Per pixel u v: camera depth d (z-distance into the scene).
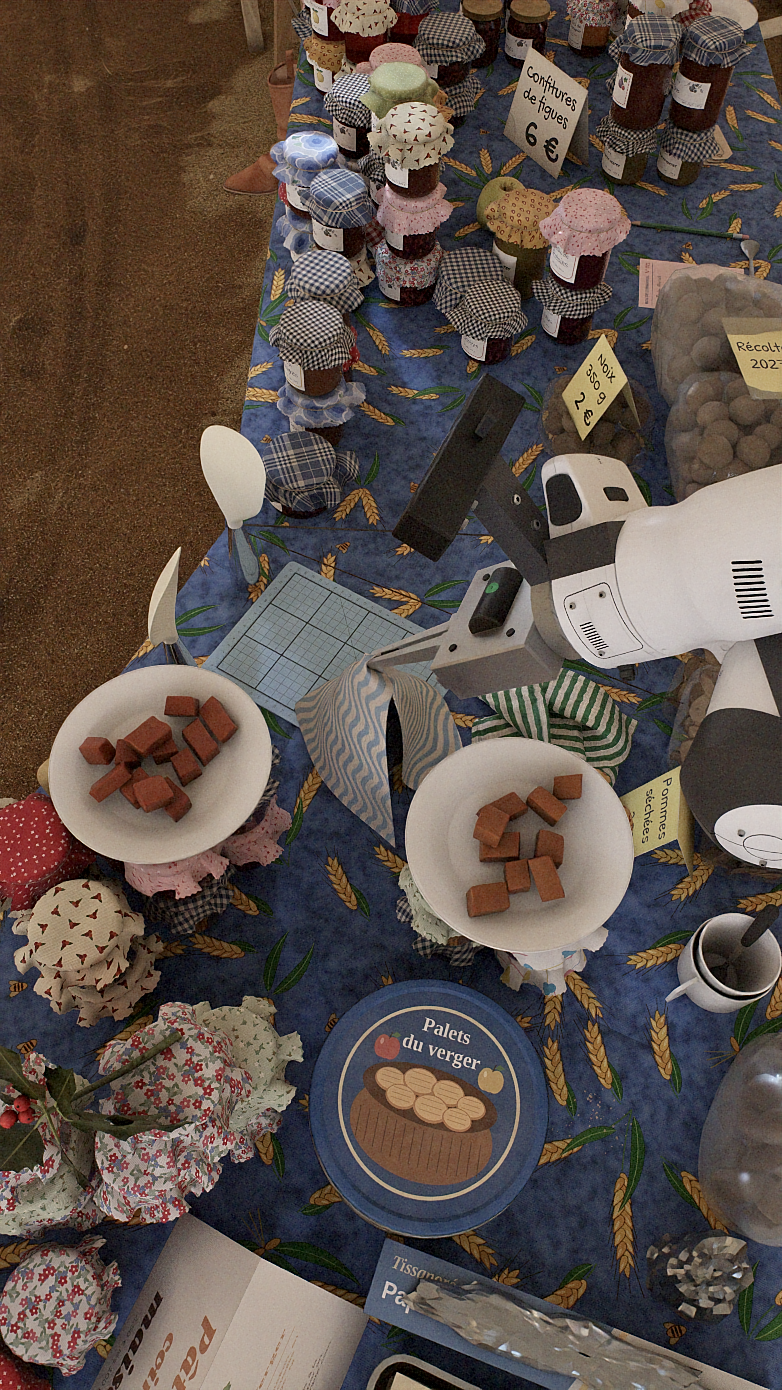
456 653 0.658
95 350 2.415
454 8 1.787
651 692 1.082
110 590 2.060
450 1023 0.816
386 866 0.974
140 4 3.222
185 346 2.429
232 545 1.071
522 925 0.762
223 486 1.000
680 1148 0.853
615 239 1.215
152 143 2.844
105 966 0.759
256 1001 0.753
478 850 0.798
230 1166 0.838
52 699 1.928
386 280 1.346
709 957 0.932
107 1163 0.680
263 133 2.881
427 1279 0.754
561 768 0.827
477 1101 0.786
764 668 0.536
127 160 2.801
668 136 1.481
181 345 2.431
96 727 0.840
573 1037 0.897
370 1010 0.819
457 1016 0.818
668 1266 0.756
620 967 0.930
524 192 1.314
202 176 2.772
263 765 0.819
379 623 1.114
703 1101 0.872
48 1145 0.619
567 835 0.807
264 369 1.316
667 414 1.291
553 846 0.782
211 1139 0.622
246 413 1.275
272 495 1.141
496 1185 0.756
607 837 0.798
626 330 1.370
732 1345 0.783
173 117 2.911
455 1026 0.814
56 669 1.962
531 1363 0.728
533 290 1.302
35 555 2.101
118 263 2.579
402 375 1.316
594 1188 0.836
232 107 2.943
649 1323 0.789
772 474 0.509
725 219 1.499
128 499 2.183
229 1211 0.821
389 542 1.175
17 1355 0.699
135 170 2.779
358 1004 0.820
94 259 2.584
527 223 1.285
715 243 1.470
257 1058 0.716
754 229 1.488
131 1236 0.810
